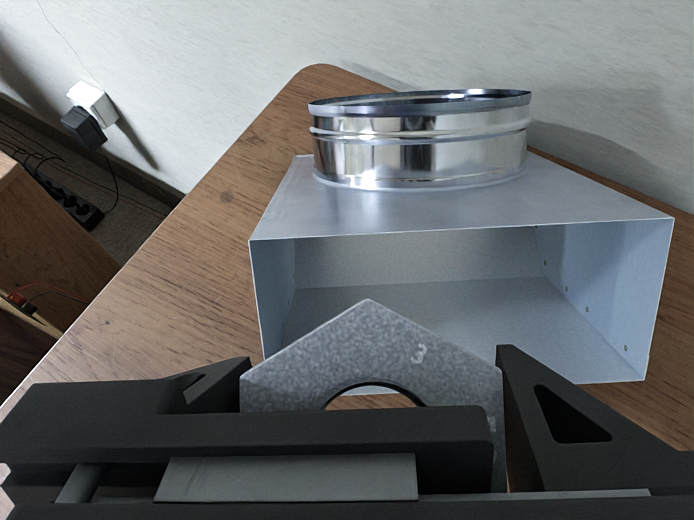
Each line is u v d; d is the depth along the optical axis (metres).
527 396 0.113
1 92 1.411
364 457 0.077
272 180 0.443
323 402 0.120
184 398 0.096
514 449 0.117
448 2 0.400
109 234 1.349
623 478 0.092
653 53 0.342
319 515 0.066
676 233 0.399
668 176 0.415
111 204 1.395
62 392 0.094
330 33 0.503
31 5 0.836
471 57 0.431
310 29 0.514
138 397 0.090
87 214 1.330
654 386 0.345
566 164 0.435
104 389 0.093
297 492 0.073
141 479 0.087
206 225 0.425
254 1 0.526
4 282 0.862
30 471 0.091
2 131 1.548
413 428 0.077
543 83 0.412
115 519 0.069
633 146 0.411
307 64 0.562
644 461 0.094
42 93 1.200
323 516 0.066
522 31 0.385
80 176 1.447
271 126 0.472
